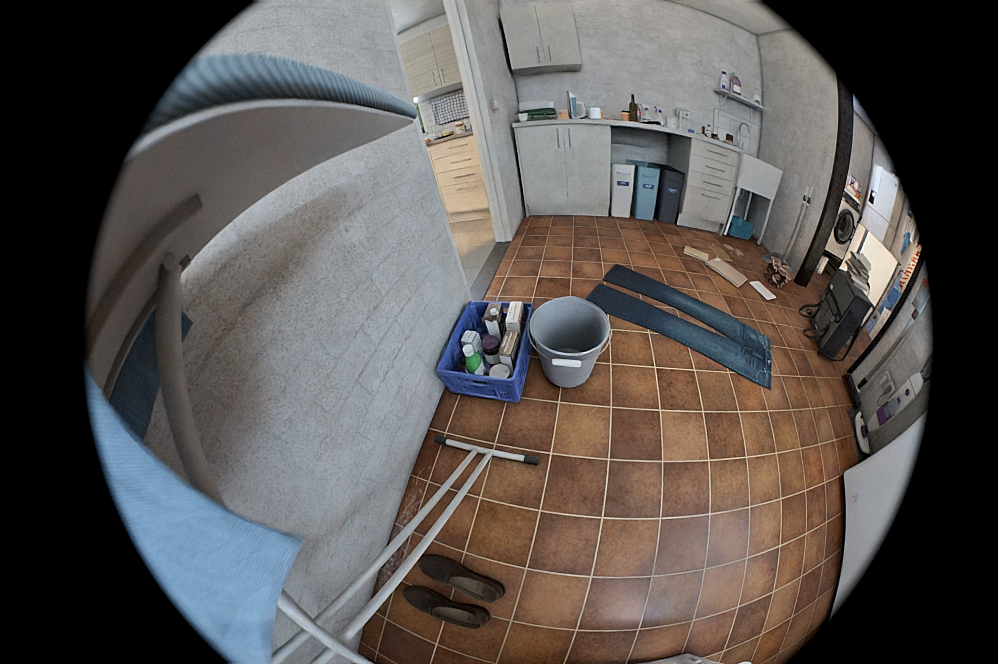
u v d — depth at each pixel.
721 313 0.995
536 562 0.520
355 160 0.404
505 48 1.047
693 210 1.539
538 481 0.696
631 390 0.848
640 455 0.683
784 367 0.695
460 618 0.386
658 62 0.846
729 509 0.453
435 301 0.877
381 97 0.103
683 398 0.774
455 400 0.947
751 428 0.601
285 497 0.291
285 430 0.328
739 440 0.594
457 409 0.919
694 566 0.374
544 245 1.671
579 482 0.671
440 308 0.917
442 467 0.768
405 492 0.713
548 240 1.718
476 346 1.000
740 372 0.760
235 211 0.118
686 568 0.381
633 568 0.442
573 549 0.530
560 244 1.653
